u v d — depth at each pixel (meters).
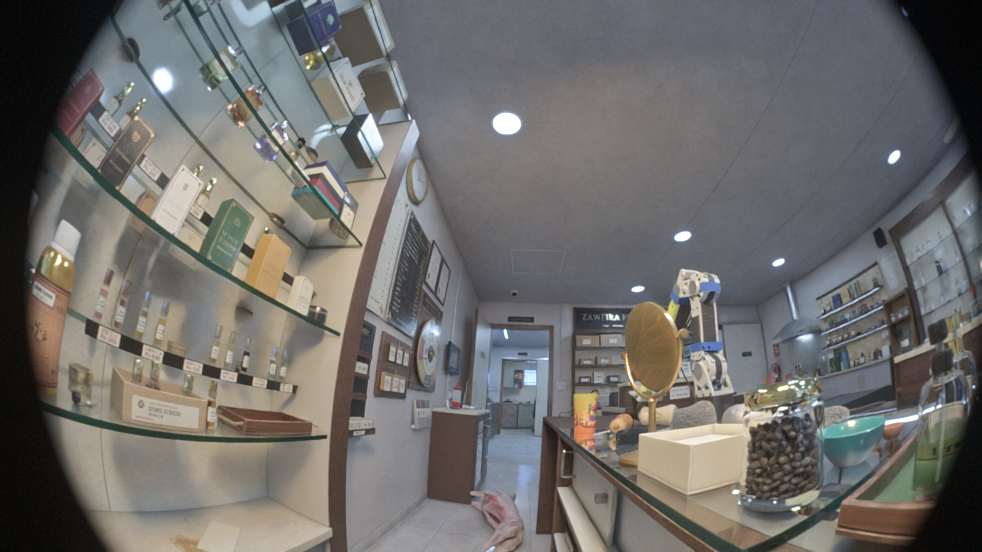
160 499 0.177
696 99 1.265
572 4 0.906
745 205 2.032
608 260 3.252
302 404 0.668
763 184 1.741
